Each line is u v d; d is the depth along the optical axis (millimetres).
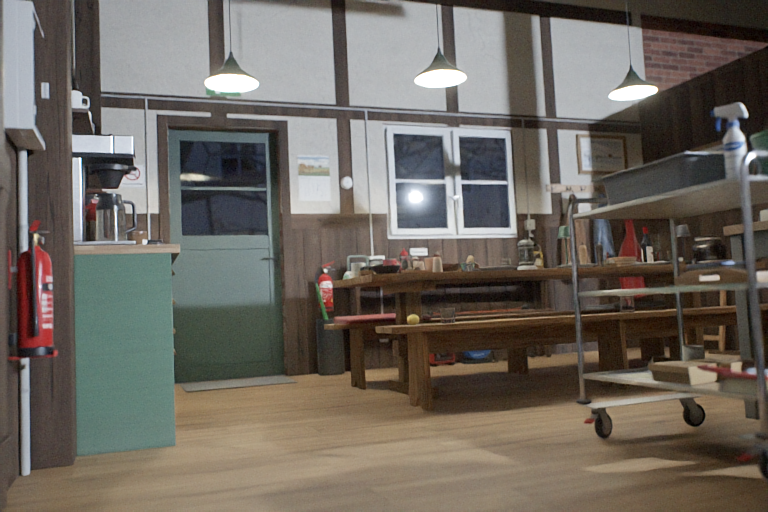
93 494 2289
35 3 2856
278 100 6245
